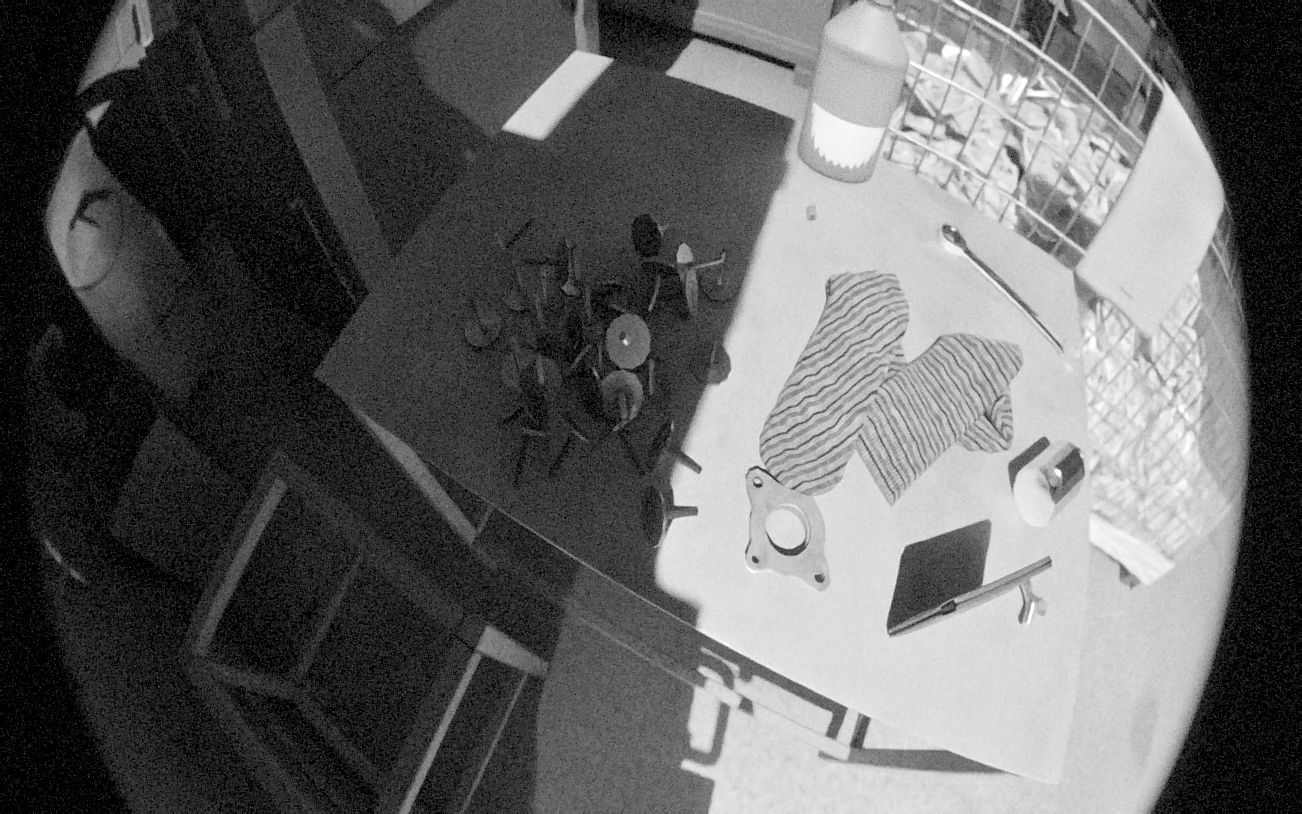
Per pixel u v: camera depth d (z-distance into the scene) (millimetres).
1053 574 338
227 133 683
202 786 377
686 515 366
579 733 828
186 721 459
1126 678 758
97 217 660
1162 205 375
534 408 389
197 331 1126
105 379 1135
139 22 476
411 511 1008
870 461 382
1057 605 326
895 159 971
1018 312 462
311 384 1147
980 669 312
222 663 537
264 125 596
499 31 910
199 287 1102
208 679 462
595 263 482
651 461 377
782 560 342
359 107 676
